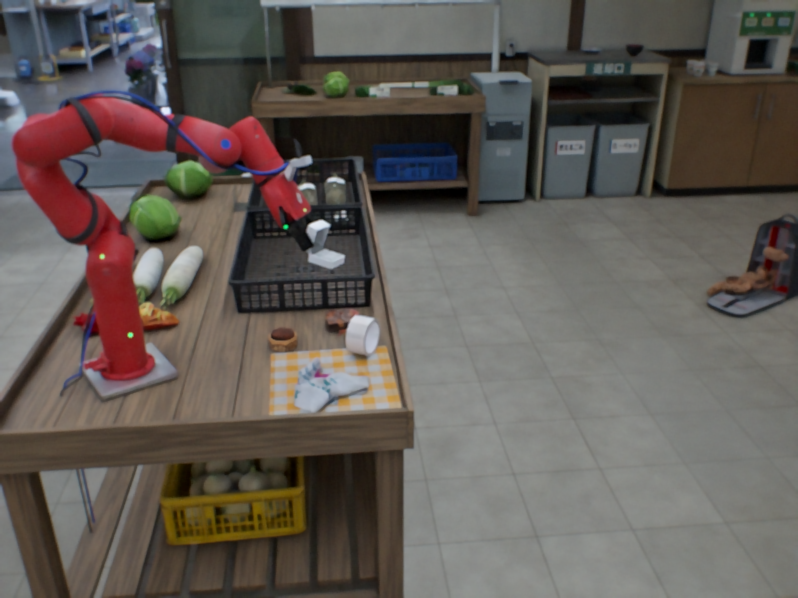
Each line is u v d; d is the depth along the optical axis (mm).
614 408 2969
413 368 3249
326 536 2053
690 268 4197
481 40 5195
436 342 3454
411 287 3990
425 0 4895
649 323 3610
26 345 3447
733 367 3243
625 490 2533
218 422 1593
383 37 5128
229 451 1626
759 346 3406
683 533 2351
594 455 2703
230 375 1817
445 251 4438
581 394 3060
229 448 1623
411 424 1640
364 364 1857
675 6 5220
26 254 4427
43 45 10034
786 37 4966
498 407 2979
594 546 2303
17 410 1687
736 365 3258
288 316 2095
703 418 2905
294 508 2013
